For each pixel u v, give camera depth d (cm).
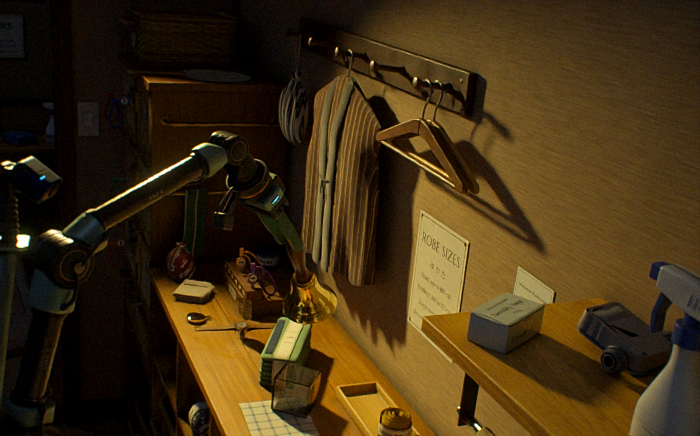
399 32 179.2
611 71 118.6
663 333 103.4
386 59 181.7
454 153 151.5
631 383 97.9
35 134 432.7
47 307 106.6
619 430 87.7
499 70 144.7
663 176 110.4
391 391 187.0
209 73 247.3
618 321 103.4
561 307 117.8
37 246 107.2
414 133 160.3
